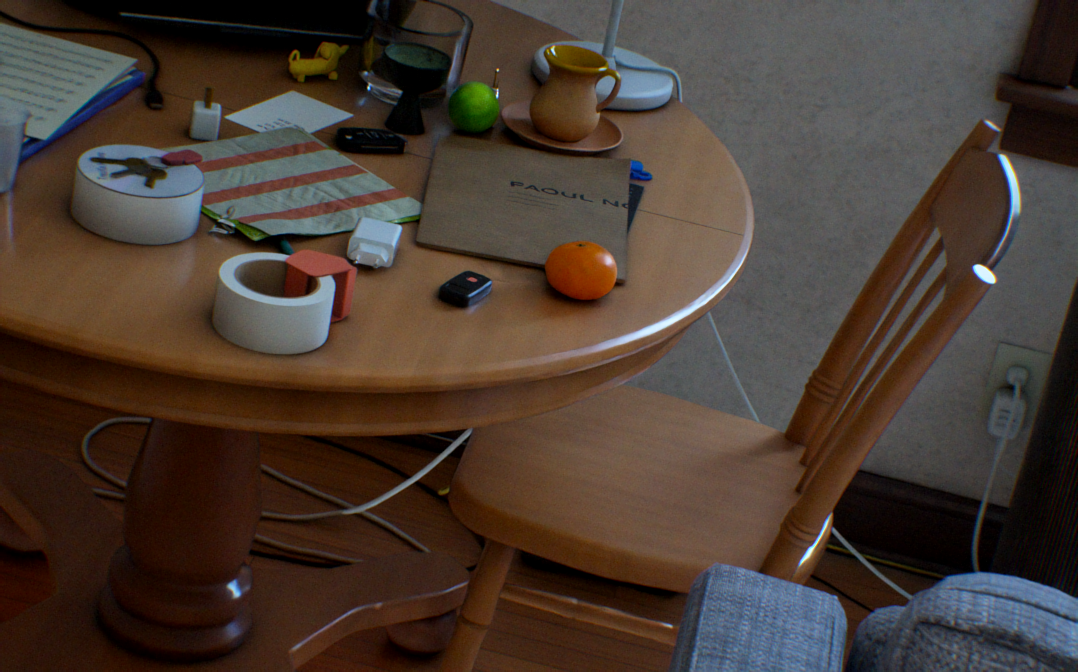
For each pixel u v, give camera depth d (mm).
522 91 3174
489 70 3215
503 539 2888
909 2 3603
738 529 2950
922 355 2698
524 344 2572
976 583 2293
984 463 3838
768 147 3709
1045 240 3699
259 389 2485
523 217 2824
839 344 3126
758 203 3742
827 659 2368
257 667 3155
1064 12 3558
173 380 2475
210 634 3146
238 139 2873
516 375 2532
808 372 3826
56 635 3135
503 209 2833
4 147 2716
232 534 3095
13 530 3442
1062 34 3570
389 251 2660
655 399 3194
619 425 3116
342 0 3269
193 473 3056
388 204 2797
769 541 2940
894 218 3720
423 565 3430
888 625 2420
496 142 2996
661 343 2795
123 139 2822
